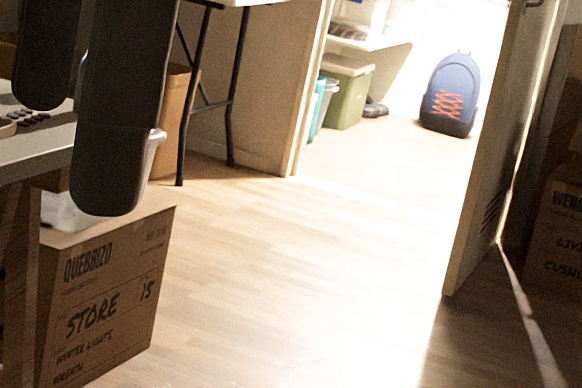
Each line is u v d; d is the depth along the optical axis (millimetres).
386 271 4431
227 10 5343
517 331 4110
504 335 4047
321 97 6030
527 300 4447
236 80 5248
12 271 2265
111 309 3082
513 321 4198
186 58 5439
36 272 2286
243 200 4907
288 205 4973
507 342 3990
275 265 4242
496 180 4561
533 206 4940
